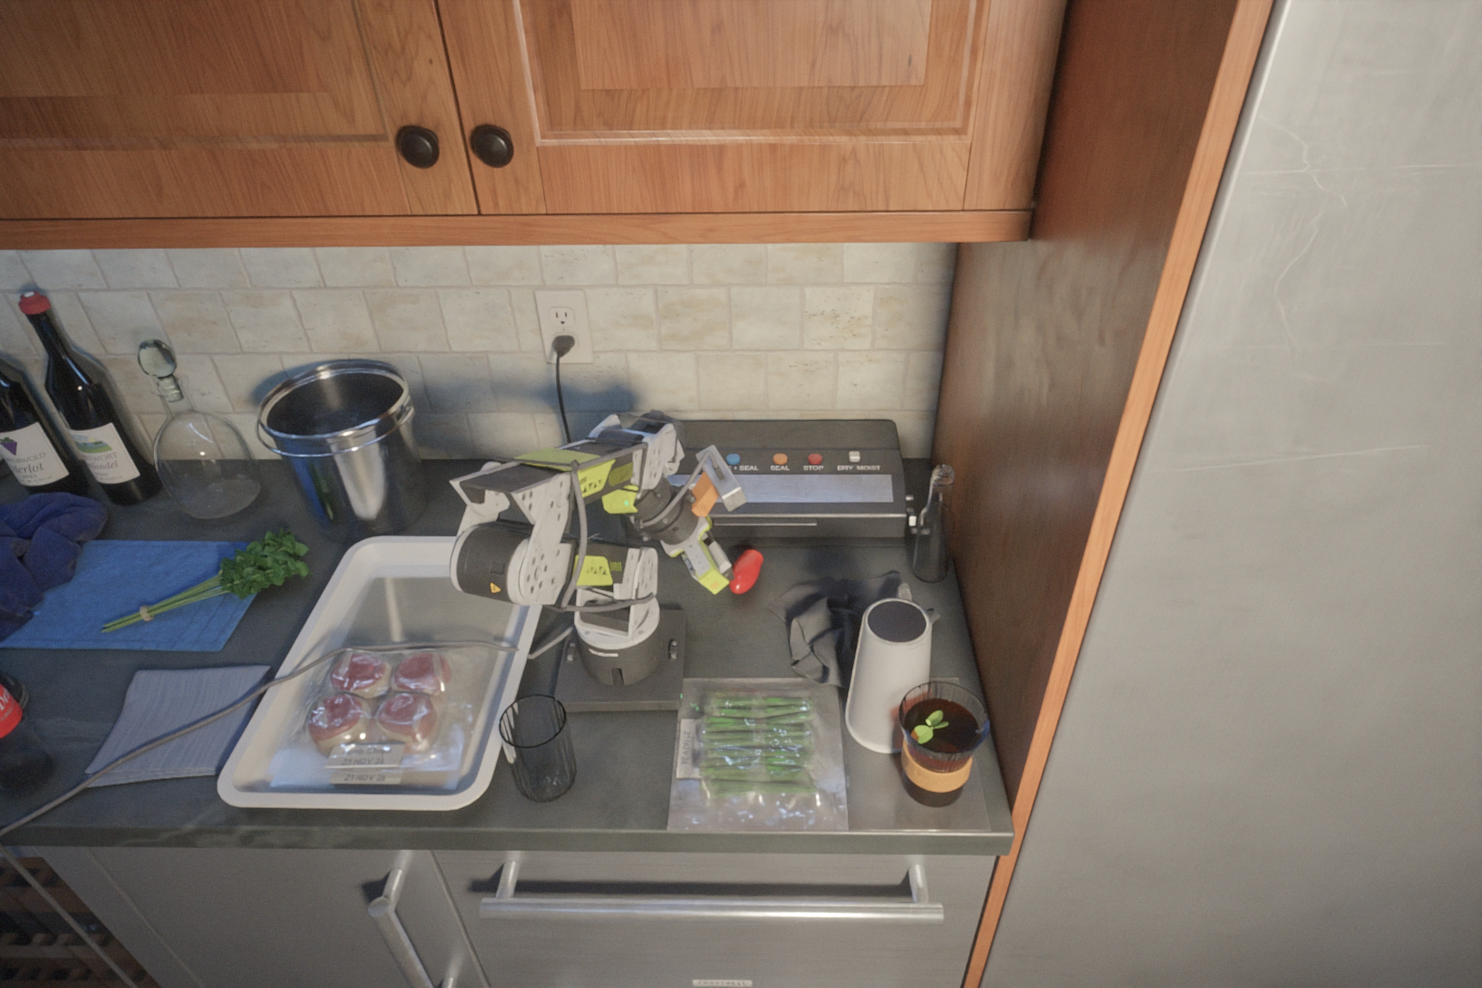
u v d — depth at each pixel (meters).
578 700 1.016
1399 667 0.774
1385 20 0.473
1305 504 0.669
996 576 0.984
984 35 0.747
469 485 0.718
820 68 0.765
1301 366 0.598
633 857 0.984
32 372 1.337
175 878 1.031
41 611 1.163
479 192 0.835
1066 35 0.746
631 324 1.268
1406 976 1.113
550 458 0.828
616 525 1.284
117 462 1.293
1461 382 0.603
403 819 0.924
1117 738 0.841
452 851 0.984
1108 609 0.739
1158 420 0.627
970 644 1.096
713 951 1.111
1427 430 0.627
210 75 0.779
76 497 1.299
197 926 1.100
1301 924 1.042
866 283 1.223
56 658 1.105
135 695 1.041
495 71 0.771
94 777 0.958
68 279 1.244
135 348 1.308
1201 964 1.105
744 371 1.311
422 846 0.933
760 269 1.214
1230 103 0.499
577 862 0.992
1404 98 0.496
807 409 1.348
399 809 0.933
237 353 1.310
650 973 1.150
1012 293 0.917
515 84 0.777
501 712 0.993
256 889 1.043
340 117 0.803
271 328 1.284
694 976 1.153
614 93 0.782
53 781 0.967
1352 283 0.562
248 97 0.790
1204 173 0.523
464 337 1.286
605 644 0.991
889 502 1.220
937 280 1.218
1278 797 0.892
